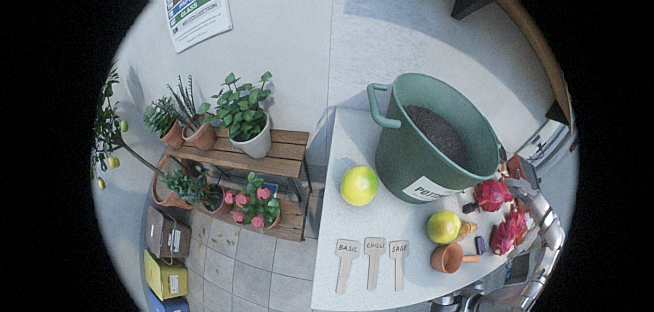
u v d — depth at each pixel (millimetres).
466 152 277
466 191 353
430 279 237
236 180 1211
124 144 244
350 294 229
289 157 537
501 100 290
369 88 226
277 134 585
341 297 225
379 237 293
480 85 291
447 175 176
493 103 319
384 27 250
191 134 438
